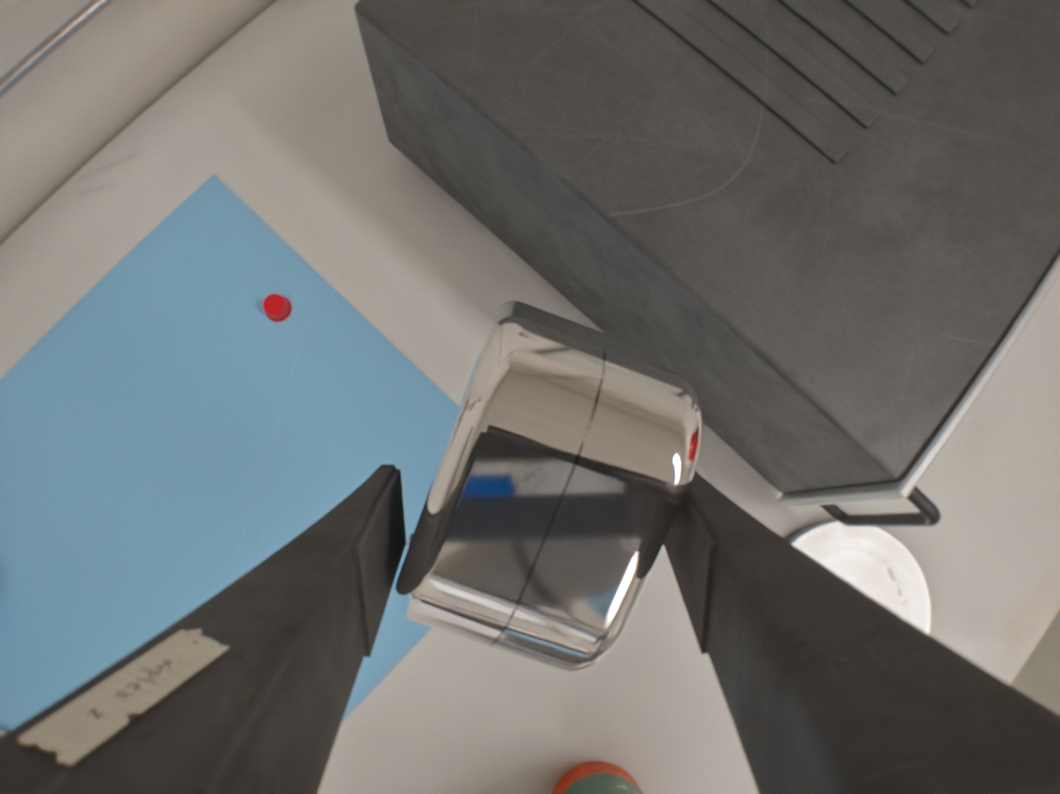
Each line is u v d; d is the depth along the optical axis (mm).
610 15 340
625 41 337
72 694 73
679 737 415
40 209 466
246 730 70
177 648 82
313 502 434
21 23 363
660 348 393
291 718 81
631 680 421
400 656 418
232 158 478
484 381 122
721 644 108
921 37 346
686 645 426
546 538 125
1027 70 346
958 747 62
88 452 434
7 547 420
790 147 329
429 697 414
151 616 416
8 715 399
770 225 320
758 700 89
